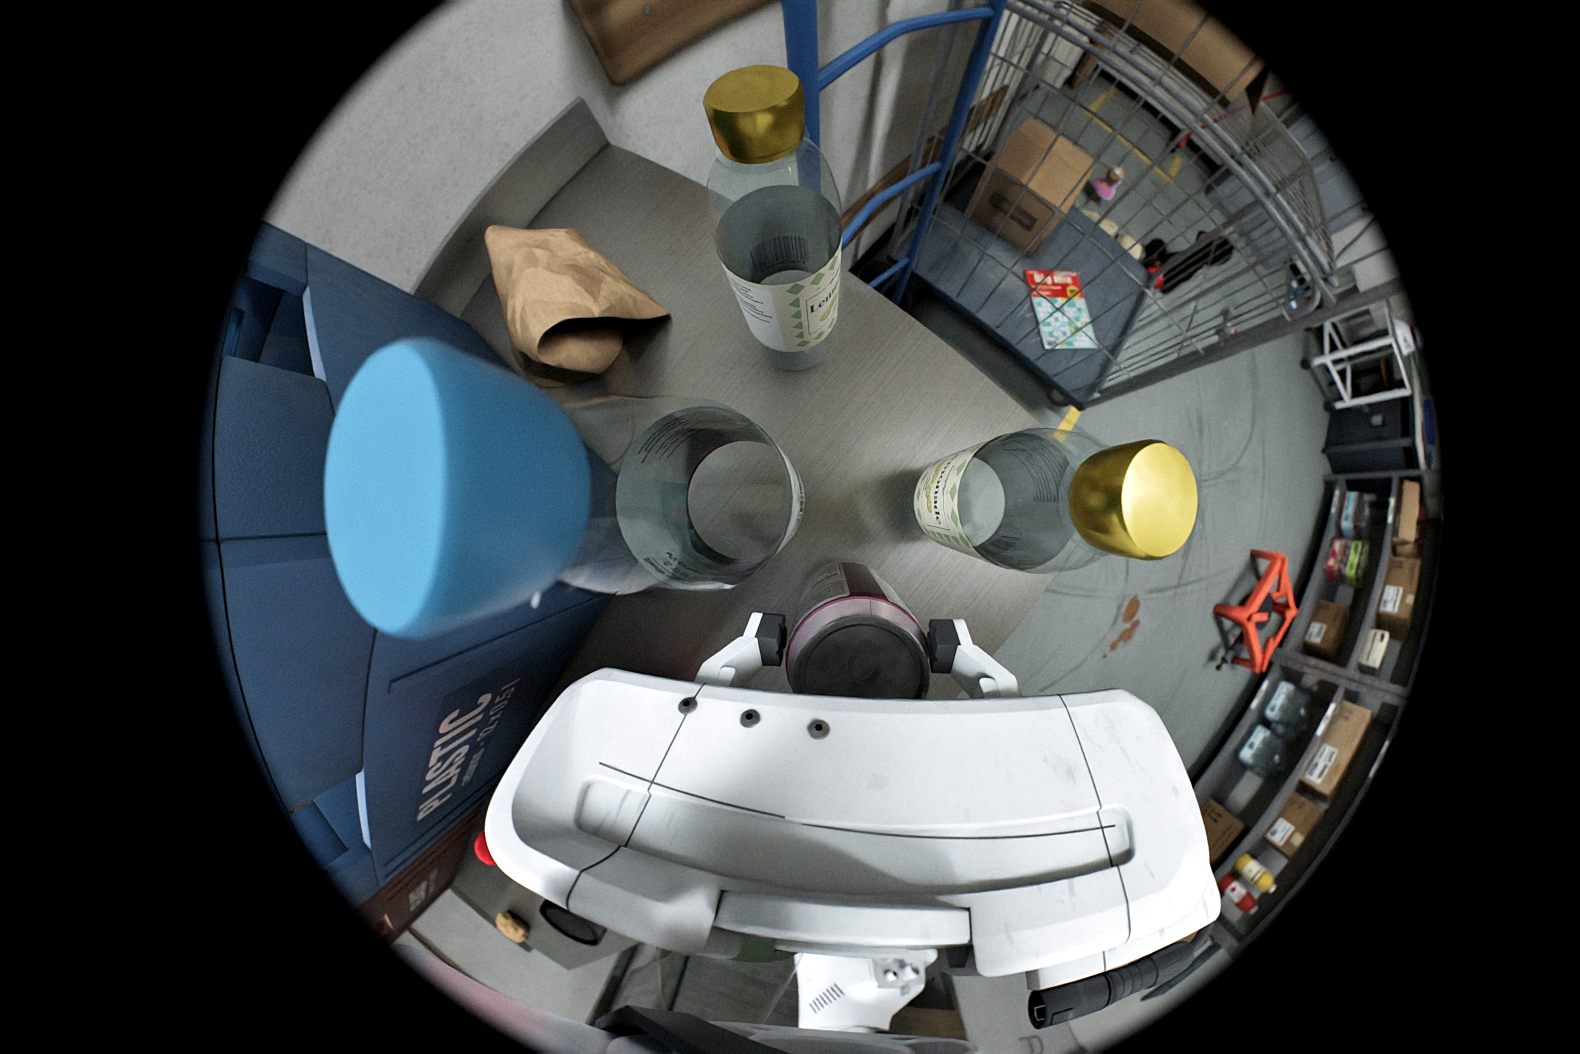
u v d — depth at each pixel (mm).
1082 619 1102
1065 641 1104
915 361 243
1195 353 545
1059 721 84
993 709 92
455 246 203
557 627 185
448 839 187
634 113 256
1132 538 68
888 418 244
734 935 59
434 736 111
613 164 250
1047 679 1105
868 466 244
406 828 104
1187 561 1090
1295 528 1065
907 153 753
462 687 120
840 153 574
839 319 245
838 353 245
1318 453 1056
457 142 145
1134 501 68
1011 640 1109
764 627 142
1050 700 91
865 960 262
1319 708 726
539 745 76
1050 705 89
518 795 61
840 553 245
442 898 439
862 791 74
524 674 178
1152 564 1095
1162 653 1091
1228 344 461
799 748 86
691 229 248
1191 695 1085
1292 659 872
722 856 61
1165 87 196
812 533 245
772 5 223
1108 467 74
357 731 60
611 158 250
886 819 67
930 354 243
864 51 200
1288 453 1068
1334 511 924
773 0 216
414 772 103
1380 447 620
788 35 149
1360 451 788
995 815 64
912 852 61
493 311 252
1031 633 1107
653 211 249
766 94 70
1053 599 1105
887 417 244
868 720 92
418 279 194
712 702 99
